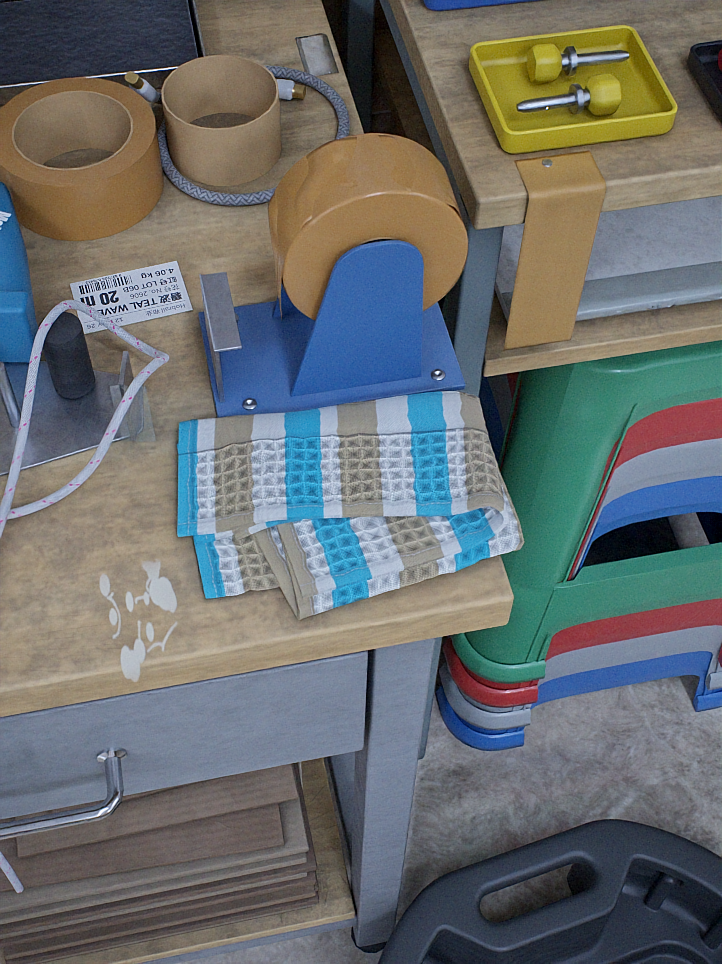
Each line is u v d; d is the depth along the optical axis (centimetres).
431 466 69.6
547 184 74.2
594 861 124.0
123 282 80.3
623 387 101.2
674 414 106.3
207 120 89.5
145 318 78.5
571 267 79.6
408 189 64.6
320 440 70.6
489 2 83.9
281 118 89.8
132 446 72.9
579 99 75.7
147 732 76.2
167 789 109.8
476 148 76.2
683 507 119.5
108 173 79.3
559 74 79.8
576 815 142.9
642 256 93.0
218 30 95.5
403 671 79.0
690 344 91.3
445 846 140.7
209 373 75.6
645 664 140.1
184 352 77.1
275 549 68.0
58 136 86.1
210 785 110.5
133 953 120.2
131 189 81.1
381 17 110.9
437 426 71.0
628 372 100.0
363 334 71.2
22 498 70.7
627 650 135.7
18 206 81.7
